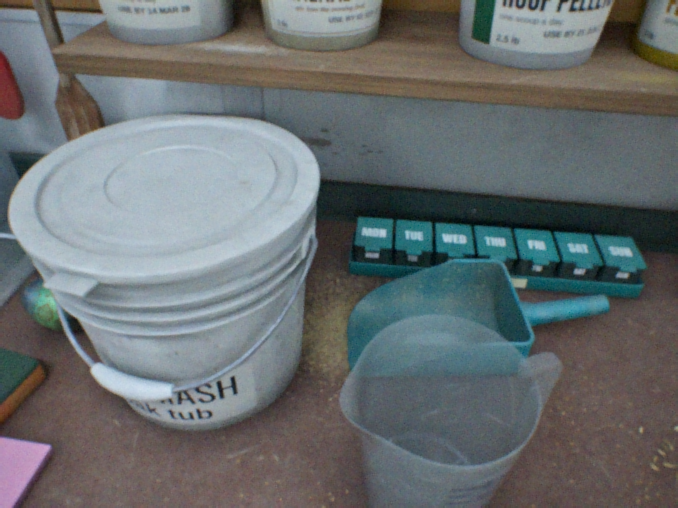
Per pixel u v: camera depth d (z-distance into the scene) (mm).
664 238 837
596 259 751
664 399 638
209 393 543
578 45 513
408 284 726
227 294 458
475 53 547
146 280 406
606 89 493
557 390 645
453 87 512
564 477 560
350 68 523
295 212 466
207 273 418
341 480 553
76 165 534
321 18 534
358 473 560
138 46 564
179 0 539
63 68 559
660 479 559
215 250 424
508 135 779
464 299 737
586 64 541
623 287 760
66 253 418
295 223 461
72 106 788
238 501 535
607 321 737
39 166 521
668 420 615
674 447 588
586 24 500
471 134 787
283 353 587
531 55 515
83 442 583
